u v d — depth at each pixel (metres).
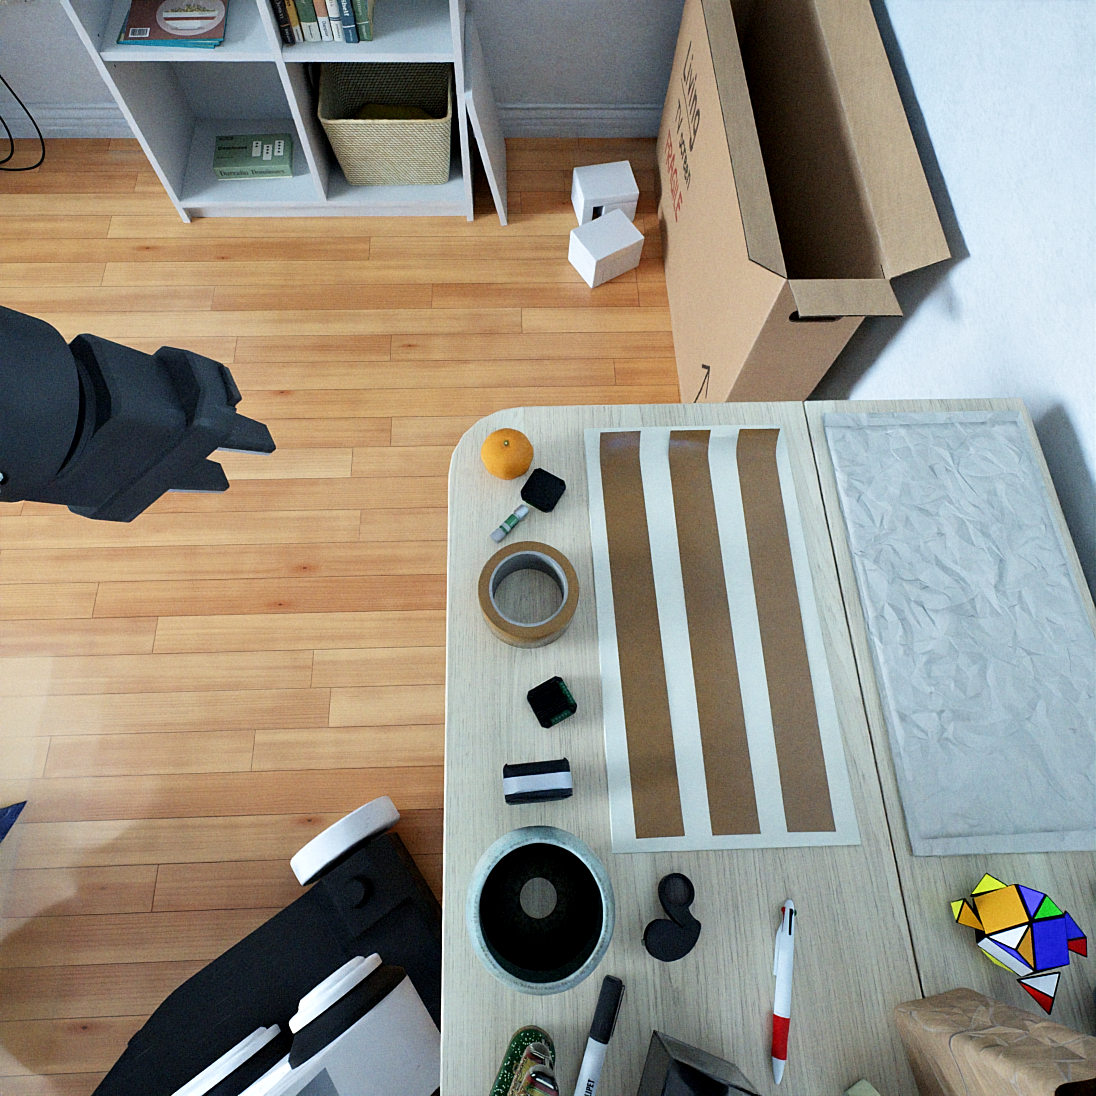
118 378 0.330
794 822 0.669
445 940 0.632
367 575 1.531
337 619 1.493
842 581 0.764
